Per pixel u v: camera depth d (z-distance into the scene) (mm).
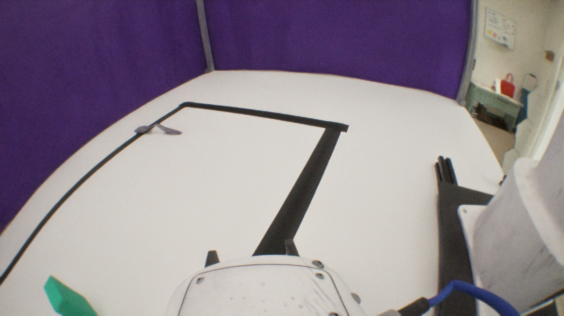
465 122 331
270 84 533
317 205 209
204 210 212
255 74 632
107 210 210
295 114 377
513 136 1559
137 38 438
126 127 413
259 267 61
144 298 129
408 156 259
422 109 378
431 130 310
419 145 277
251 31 591
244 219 201
